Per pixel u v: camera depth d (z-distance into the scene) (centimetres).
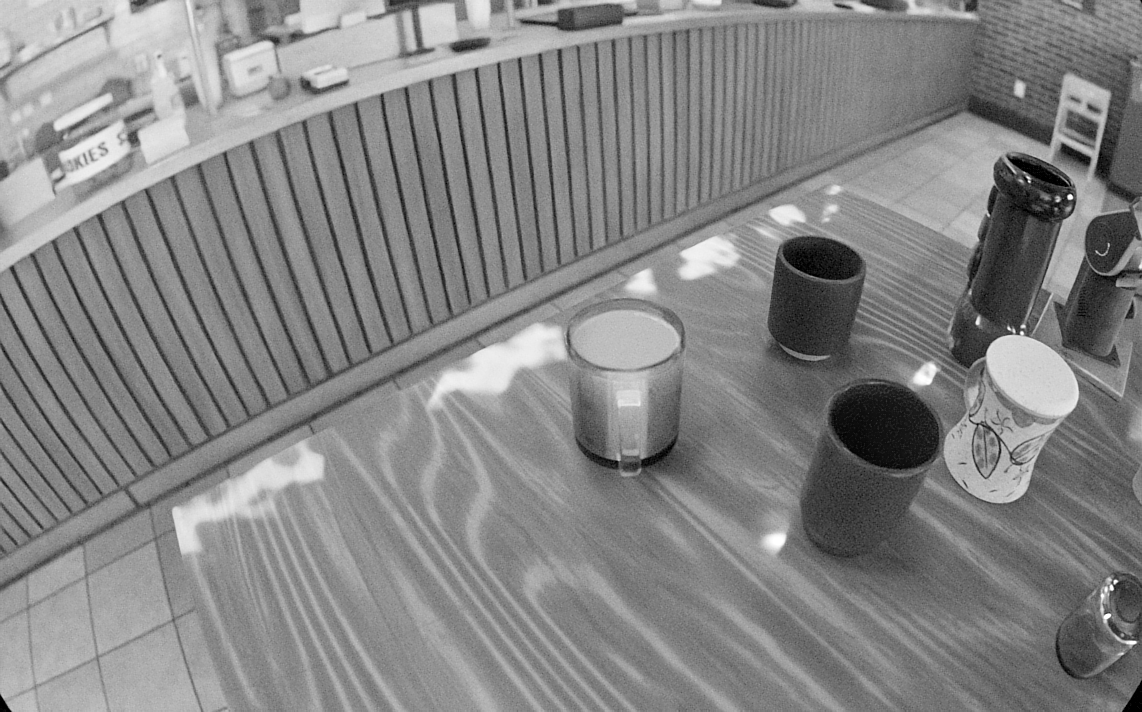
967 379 40.8
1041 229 35.9
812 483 33.1
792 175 273.6
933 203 257.4
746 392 47.2
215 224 122.8
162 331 124.3
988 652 26.1
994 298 42.0
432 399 49.4
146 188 107.9
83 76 244.9
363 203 146.4
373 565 36.7
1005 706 22.7
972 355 45.4
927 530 34.4
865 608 30.9
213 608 33.2
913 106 326.3
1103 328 41.7
